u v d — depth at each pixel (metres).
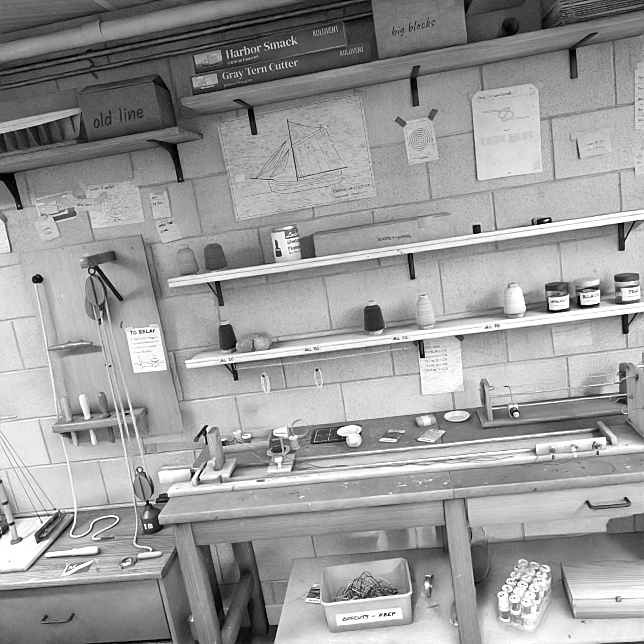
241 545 2.314
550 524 2.238
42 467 2.405
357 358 2.164
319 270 2.103
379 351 2.014
